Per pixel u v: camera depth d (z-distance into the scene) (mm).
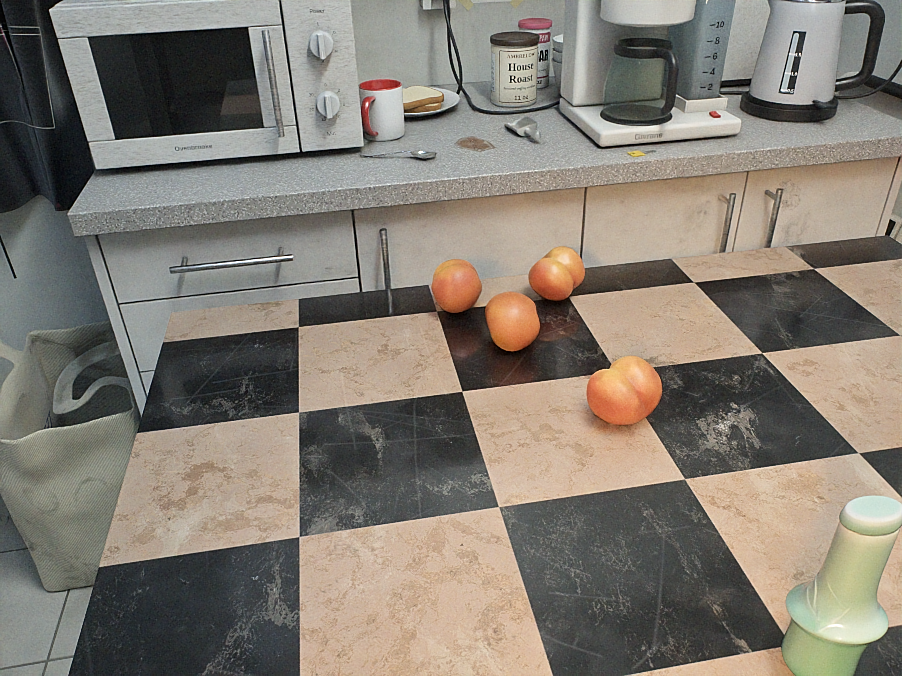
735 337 1092
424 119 1512
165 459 899
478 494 834
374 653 669
